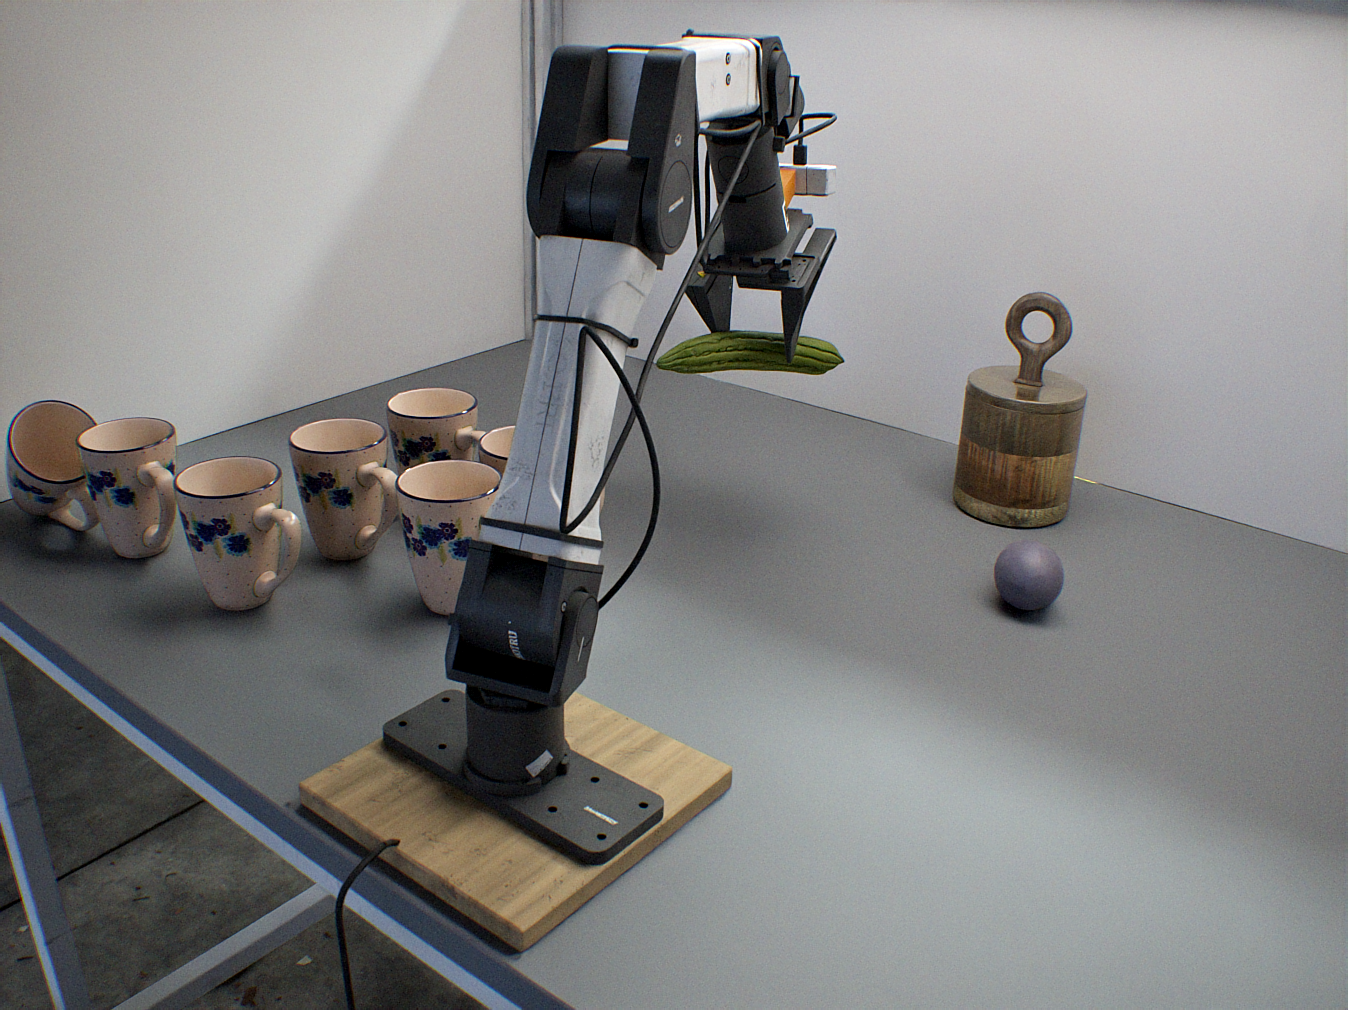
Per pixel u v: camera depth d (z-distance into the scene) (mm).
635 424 1452
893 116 1344
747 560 1128
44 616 994
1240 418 1196
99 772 2258
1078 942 679
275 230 1384
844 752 853
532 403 750
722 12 1443
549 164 760
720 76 861
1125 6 1148
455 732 818
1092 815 787
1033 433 1162
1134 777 826
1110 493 1292
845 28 1348
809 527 1197
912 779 824
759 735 870
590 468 759
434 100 1516
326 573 1083
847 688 930
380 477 1043
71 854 2038
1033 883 726
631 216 736
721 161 993
